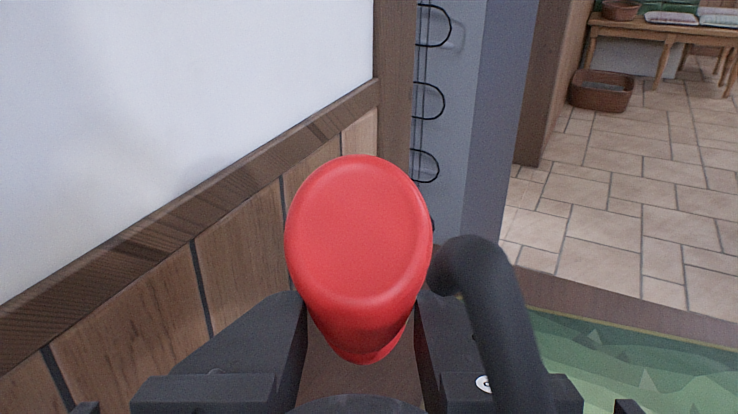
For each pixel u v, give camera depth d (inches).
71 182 9.24
